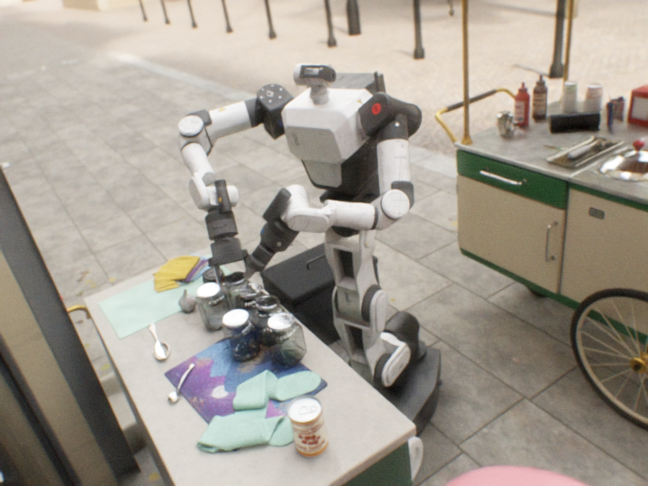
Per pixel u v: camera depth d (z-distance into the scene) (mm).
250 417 1280
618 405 2225
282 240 1471
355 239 3782
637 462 2049
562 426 2234
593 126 2436
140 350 1588
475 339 2749
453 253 3446
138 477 2338
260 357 1477
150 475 2334
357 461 1153
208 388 1405
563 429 2221
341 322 2126
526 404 2356
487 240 2572
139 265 3933
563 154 2227
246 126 1811
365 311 2016
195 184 1635
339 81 1766
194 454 1234
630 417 2189
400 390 2302
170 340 1607
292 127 1687
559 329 2718
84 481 2225
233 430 1241
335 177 1728
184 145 1746
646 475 2000
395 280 3291
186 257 1946
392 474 1254
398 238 3705
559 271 2289
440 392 2487
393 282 3277
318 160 1710
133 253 4105
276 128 1812
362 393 1314
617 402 2228
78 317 3472
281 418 1264
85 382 2121
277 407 1313
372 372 2194
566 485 793
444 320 2909
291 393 1338
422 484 2107
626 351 2528
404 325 2387
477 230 2605
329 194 1866
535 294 2956
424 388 2291
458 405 2407
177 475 1192
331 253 1972
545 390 2406
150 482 2306
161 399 1402
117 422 2261
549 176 2150
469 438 2255
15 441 1940
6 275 1789
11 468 1707
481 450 2195
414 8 7597
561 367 2505
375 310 2018
